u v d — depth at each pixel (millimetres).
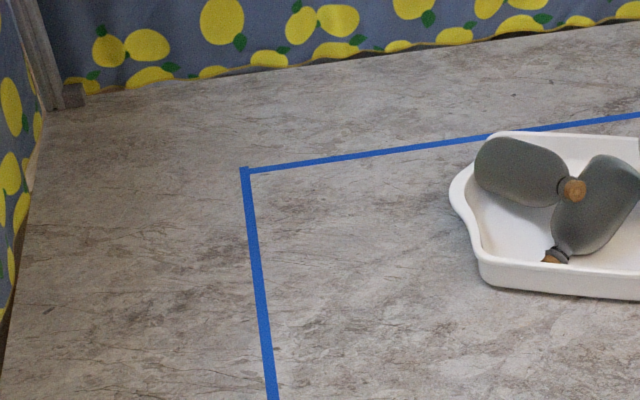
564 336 1022
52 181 1298
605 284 1027
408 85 1407
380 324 1055
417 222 1178
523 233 1134
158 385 1014
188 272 1142
